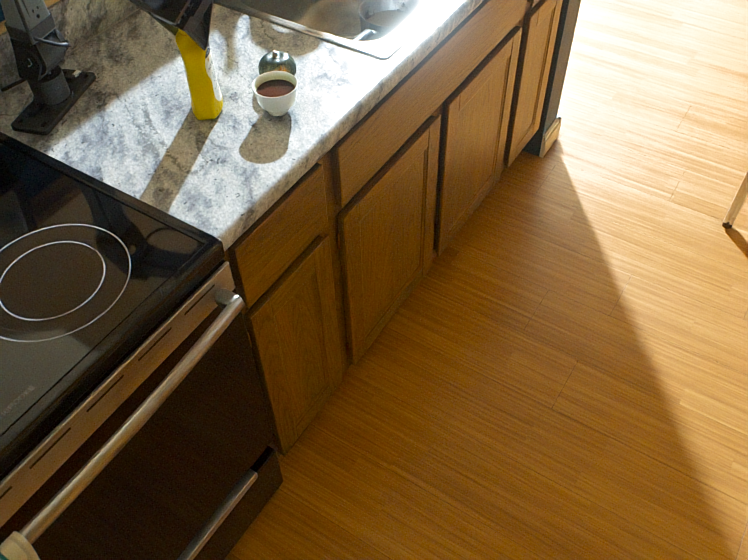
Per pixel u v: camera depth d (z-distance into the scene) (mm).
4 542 910
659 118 2783
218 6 1613
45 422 954
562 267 2305
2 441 913
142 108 1375
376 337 2146
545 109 2503
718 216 2435
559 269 2300
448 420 1961
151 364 1096
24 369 987
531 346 2111
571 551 1726
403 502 1815
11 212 1189
